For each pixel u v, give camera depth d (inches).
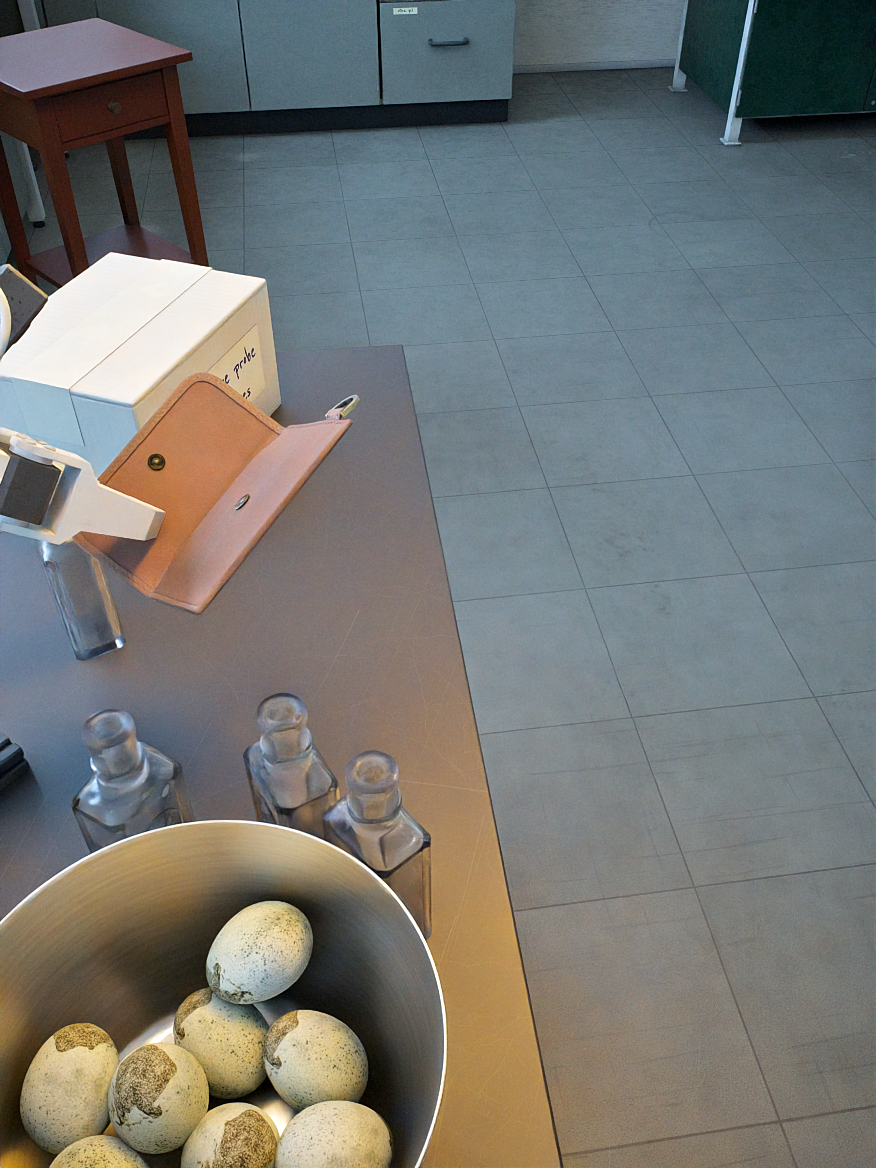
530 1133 18.26
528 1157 17.97
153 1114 16.27
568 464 90.45
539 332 108.01
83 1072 16.78
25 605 28.38
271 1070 17.75
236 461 22.13
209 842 18.52
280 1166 16.28
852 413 96.51
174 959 19.62
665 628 75.24
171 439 21.86
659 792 64.42
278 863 18.73
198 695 25.93
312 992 19.71
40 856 22.46
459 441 93.09
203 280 32.67
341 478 32.75
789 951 56.53
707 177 139.91
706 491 87.53
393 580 29.15
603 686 71.02
